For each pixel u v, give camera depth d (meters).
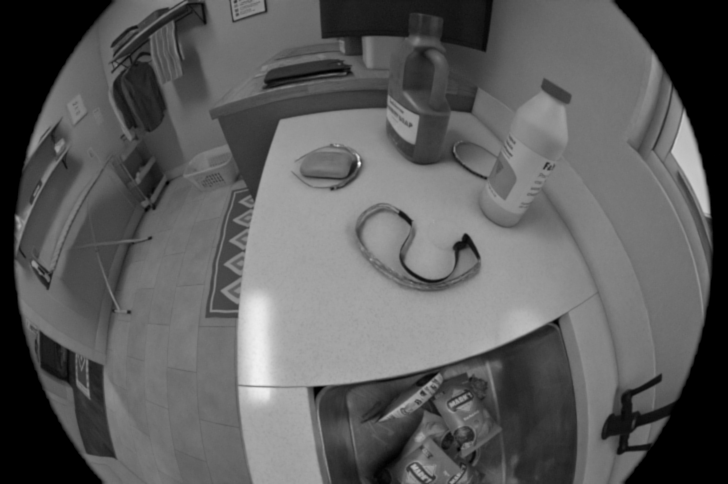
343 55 0.765
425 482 0.241
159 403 0.738
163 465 0.445
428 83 0.314
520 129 0.208
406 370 0.219
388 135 0.452
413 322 0.250
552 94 0.149
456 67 0.596
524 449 0.249
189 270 1.295
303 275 0.284
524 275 0.278
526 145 0.211
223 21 0.828
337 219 0.335
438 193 0.367
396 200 0.356
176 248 1.401
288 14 0.974
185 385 0.859
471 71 0.526
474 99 0.555
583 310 0.235
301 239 0.315
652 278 0.115
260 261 0.295
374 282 0.279
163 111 1.273
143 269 1.282
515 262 0.290
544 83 0.152
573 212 0.307
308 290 0.273
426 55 0.261
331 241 0.313
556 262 0.288
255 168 0.679
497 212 0.312
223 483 0.532
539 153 0.202
